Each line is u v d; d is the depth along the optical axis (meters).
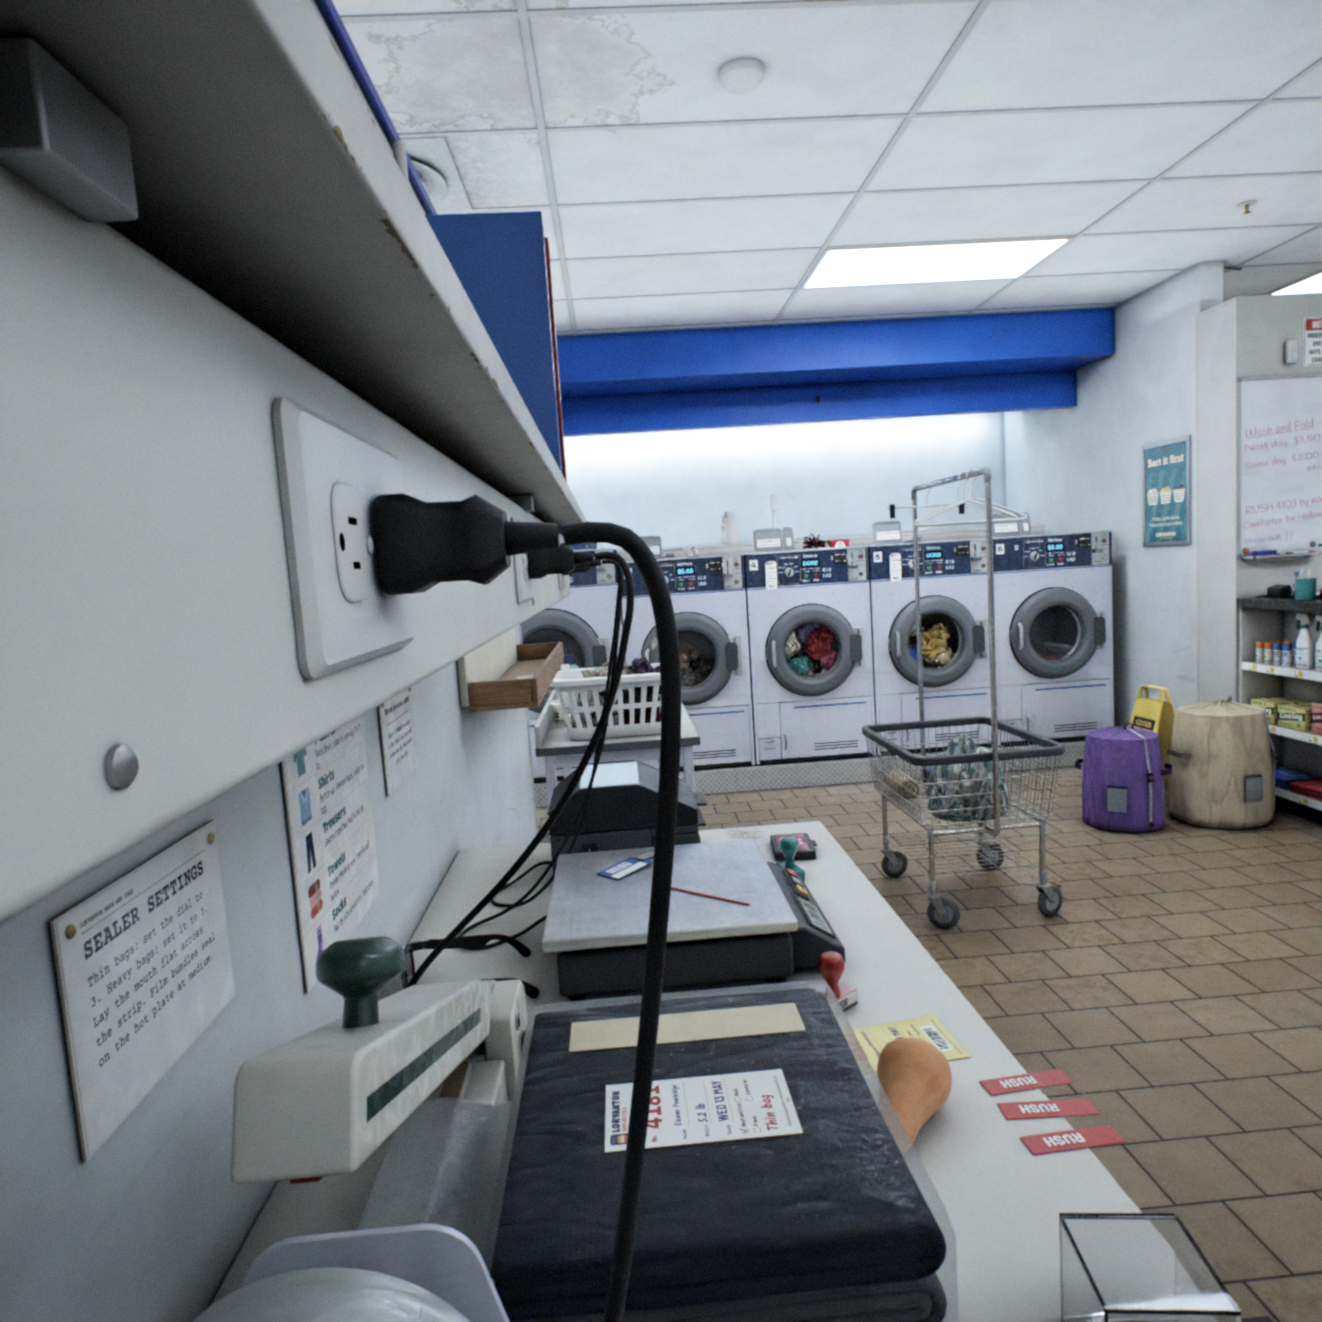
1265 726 4.252
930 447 7.222
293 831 0.890
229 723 0.180
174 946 0.647
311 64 0.140
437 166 3.082
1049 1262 0.653
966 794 3.276
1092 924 3.313
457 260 0.969
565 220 3.644
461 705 1.870
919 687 3.934
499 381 0.370
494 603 0.587
